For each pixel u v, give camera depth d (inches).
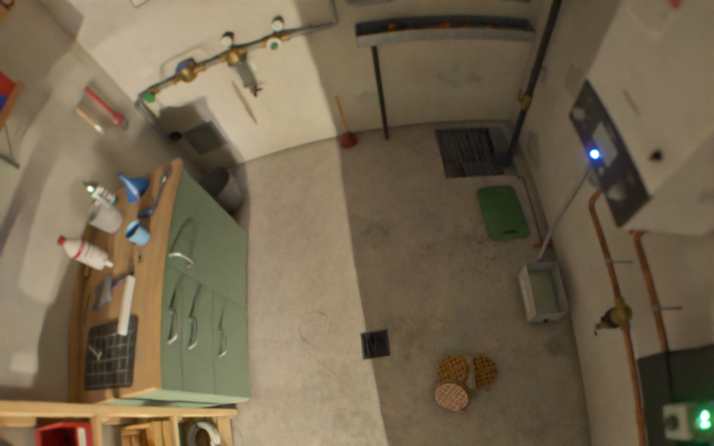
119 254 35.38
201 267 47.58
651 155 18.04
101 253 33.66
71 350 33.32
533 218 69.53
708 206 21.10
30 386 25.63
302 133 66.43
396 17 37.02
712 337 30.07
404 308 68.76
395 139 70.31
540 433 67.95
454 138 73.75
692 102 12.26
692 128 13.48
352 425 67.99
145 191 35.62
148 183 35.50
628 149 21.10
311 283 68.97
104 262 33.48
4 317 20.78
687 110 13.04
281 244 69.31
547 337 68.60
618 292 42.15
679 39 10.04
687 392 27.69
